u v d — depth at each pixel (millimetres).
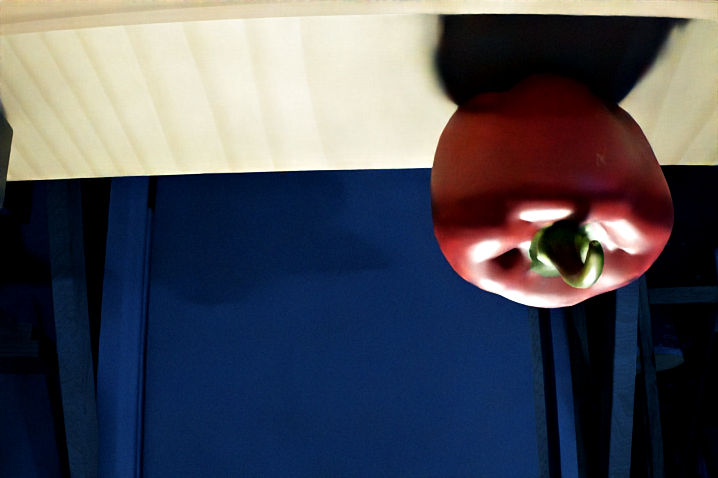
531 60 312
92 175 390
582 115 290
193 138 361
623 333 1385
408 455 1215
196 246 1542
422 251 1295
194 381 1460
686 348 3865
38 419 1630
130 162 379
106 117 343
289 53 306
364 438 1259
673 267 2847
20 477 1592
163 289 1557
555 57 310
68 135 355
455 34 297
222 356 1442
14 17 181
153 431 1479
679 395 3993
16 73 309
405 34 297
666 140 369
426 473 1192
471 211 293
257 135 361
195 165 384
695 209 2402
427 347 1247
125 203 1616
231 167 387
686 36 296
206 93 329
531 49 306
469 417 1183
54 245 1365
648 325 2339
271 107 340
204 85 324
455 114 323
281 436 1336
